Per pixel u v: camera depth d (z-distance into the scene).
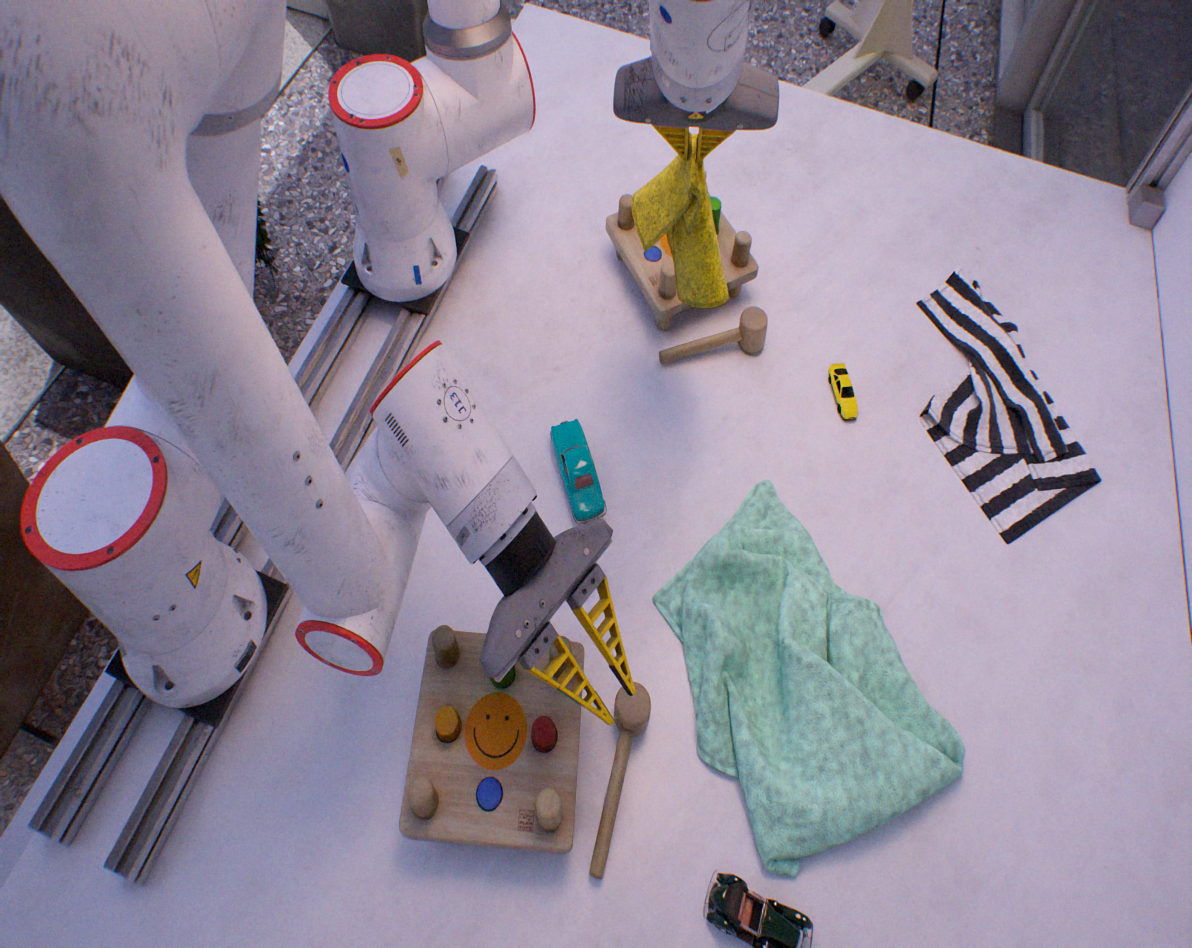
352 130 0.862
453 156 0.946
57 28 0.312
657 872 0.749
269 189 2.223
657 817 0.773
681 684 0.839
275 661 0.826
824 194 1.225
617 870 0.748
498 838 0.707
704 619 0.838
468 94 0.923
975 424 1.010
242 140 0.497
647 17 2.732
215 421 0.441
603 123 1.278
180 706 0.758
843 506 0.955
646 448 0.979
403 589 0.666
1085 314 1.132
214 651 0.741
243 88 0.450
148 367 0.407
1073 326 1.120
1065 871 0.768
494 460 0.619
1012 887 0.759
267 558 0.882
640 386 1.025
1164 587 0.925
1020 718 0.840
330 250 2.122
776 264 1.145
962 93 2.621
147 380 0.416
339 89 0.882
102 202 0.342
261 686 0.813
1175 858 0.780
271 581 0.829
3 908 0.705
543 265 1.119
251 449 0.465
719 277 0.848
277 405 0.469
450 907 0.725
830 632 0.827
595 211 1.178
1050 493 0.978
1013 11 2.849
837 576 0.909
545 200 1.183
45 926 0.700
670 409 1.010
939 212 1.220
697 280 0.857
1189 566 0.932
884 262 1.160
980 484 0.979
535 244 1.138
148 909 0.710
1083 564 0.934
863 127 1.312
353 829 0.752
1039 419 1.014
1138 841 0.786
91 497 0.621
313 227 2.160
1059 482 0.984
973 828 0.783
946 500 0.967
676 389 1.026
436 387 0.603
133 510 0.618
